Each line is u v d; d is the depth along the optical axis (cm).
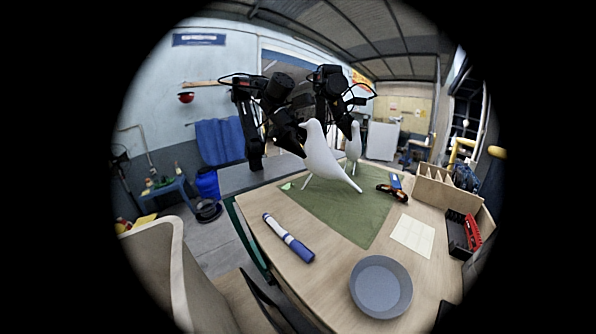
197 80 110.7
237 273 27.2
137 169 85.6
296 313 51.4
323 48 220.4
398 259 15.4
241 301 20.3
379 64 275.1
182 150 129.5
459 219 18.0
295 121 30.7
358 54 241.7
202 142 138.8
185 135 126.8
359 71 339.0
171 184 103.9
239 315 17.1
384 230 21.6
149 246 10.6
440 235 17.3
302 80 555.6
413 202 28.7
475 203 16.3
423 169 39.8
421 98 320.4
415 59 188.5
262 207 29.0
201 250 83.4
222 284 23.2
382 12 86.6
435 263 12.6
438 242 16.0
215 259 79.0
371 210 27.3
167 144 111.7
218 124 146.1
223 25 91.6
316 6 98.3
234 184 41.1
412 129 388.4
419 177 28.2
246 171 52.0
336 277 14.4
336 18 123.1
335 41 198.1
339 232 22.1
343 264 16.2
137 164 84.6
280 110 29.2
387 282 12.3
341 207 28.9
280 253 18.2
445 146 156.0
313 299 11.7
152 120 87.1
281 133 26.9
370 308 9.6
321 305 11.0
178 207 131.7
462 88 84.8
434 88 265.9
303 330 41.9
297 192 35.2
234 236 104.7
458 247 11.6
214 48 103.8
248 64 147.2
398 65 249.6
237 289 23.0
